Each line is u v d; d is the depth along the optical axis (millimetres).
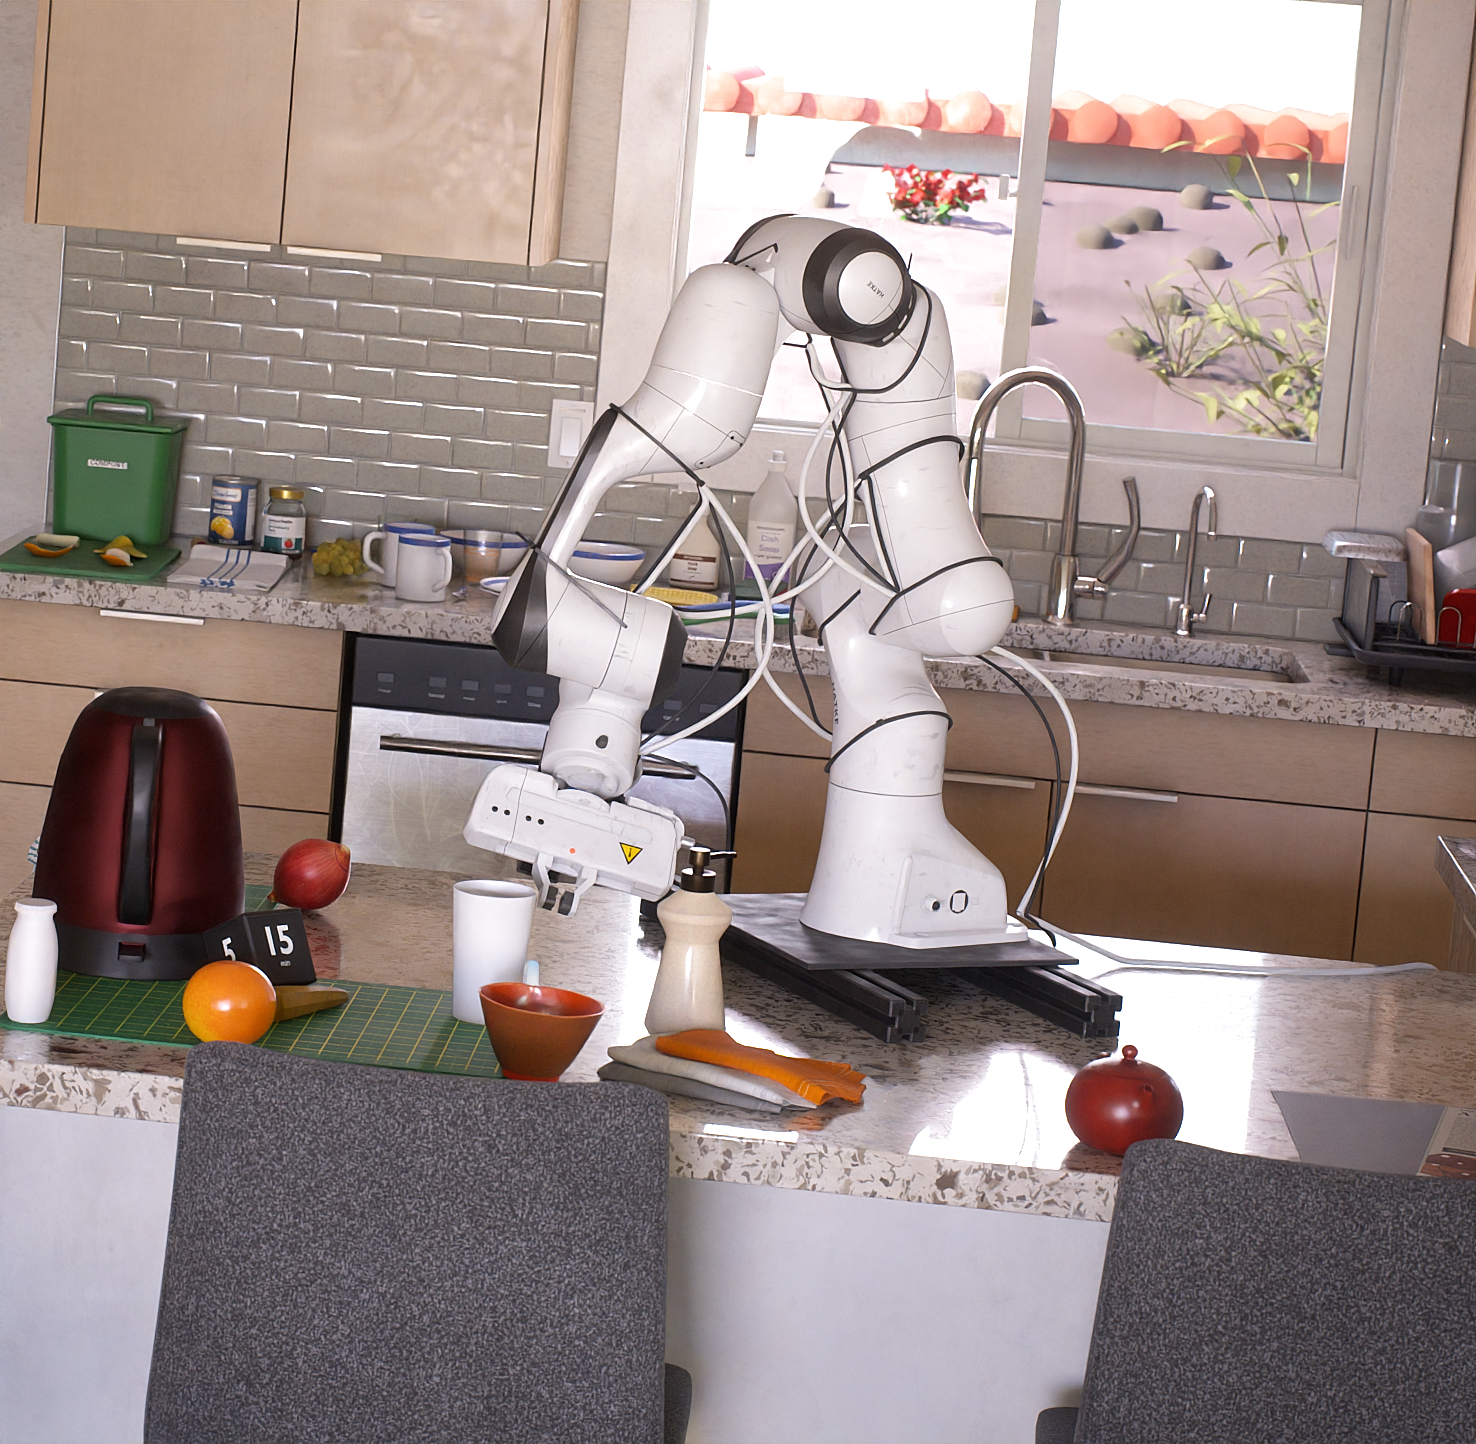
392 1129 3214
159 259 6997
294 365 6992
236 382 7005
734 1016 3875
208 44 6627
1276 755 6293
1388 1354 3164
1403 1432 3175
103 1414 3852
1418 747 6270
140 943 3819
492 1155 3211
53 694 6475
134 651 6455
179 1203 3285
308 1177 3234
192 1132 3264
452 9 6582
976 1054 3803
